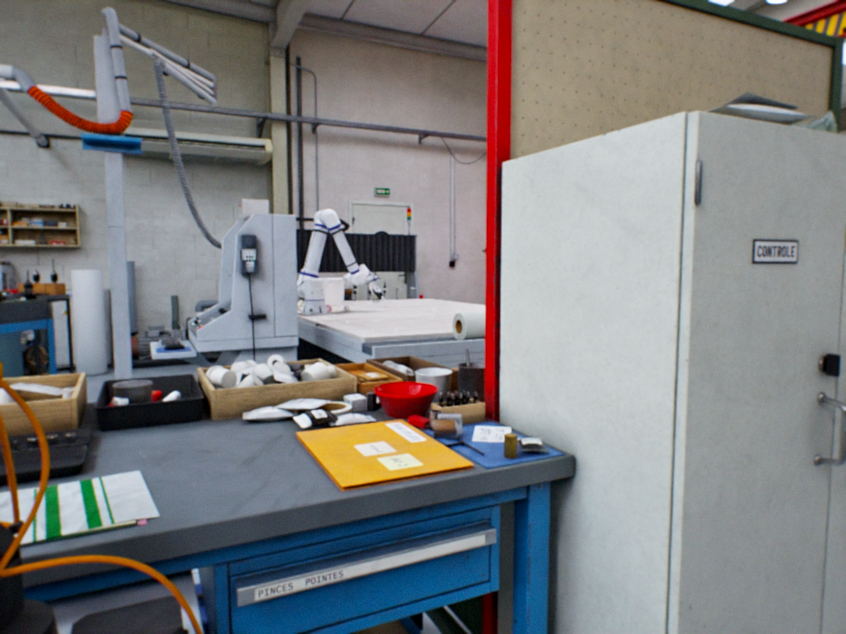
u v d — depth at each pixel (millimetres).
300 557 890
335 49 8020
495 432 1208
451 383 1591
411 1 7455
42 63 6784
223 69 7645
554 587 1150
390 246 7129
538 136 1332
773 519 971
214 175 7701
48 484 932
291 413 1313
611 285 978
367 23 7985
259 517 823
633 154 924
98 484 919
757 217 892
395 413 1318
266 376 1452
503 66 1261
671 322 871
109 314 7107
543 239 1138
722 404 891
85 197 7079
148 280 7456
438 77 8732
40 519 793
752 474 937
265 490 906
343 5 7491
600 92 1401
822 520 1035
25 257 6861
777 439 959
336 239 4806
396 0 7417
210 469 999
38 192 6867
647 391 918
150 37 7246
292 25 6943
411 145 8629
